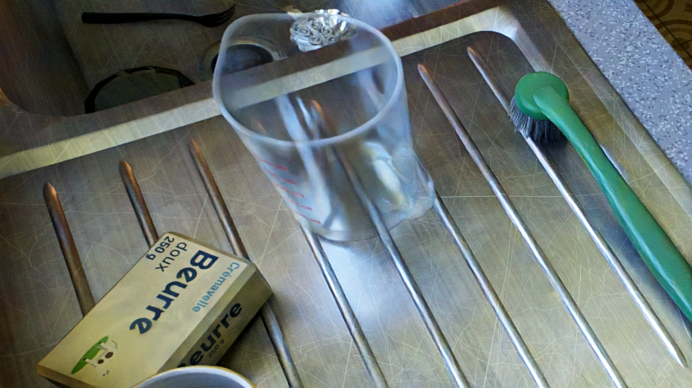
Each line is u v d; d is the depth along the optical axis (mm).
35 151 550
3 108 568
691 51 1935
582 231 547
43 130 560
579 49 632
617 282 527
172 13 859
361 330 497
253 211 542
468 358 491
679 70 631
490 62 630
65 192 542
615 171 535
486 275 524
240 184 553
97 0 871
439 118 596
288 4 865
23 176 547
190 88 588
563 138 592
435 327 498
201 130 576
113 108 574
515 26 646
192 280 468
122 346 444
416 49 632
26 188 542
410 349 493
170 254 477
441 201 553
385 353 490
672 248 519
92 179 549
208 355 467
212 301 461
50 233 525
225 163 562
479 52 636
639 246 520
